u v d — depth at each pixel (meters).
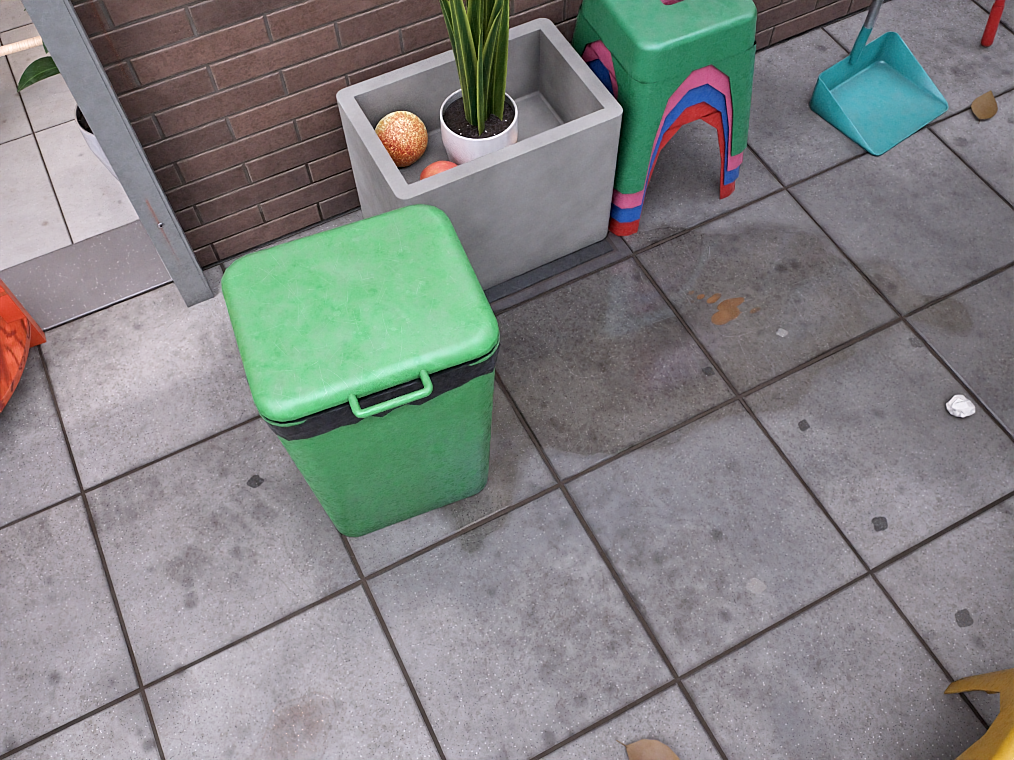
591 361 1.860
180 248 1.804
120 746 1.504
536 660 1.559
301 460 1.351
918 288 1.935
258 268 1.323
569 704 1.522
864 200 2.060
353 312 1.281
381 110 1.805
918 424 1.774
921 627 1.577
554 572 1.637
